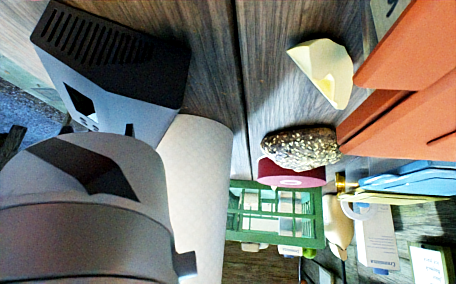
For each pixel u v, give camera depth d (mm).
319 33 137
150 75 140
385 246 467
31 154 90
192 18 135
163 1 125
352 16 124
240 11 128
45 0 131
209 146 259
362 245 498
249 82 194
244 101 248
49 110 2447
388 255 460
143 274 59
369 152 76
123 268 56
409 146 68
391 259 456
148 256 64
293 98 212
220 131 275
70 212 58
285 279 1952
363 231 490
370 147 72
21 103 2329
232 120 271
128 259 58
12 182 79
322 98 207
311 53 121
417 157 77
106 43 144
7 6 136
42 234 52
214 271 231
